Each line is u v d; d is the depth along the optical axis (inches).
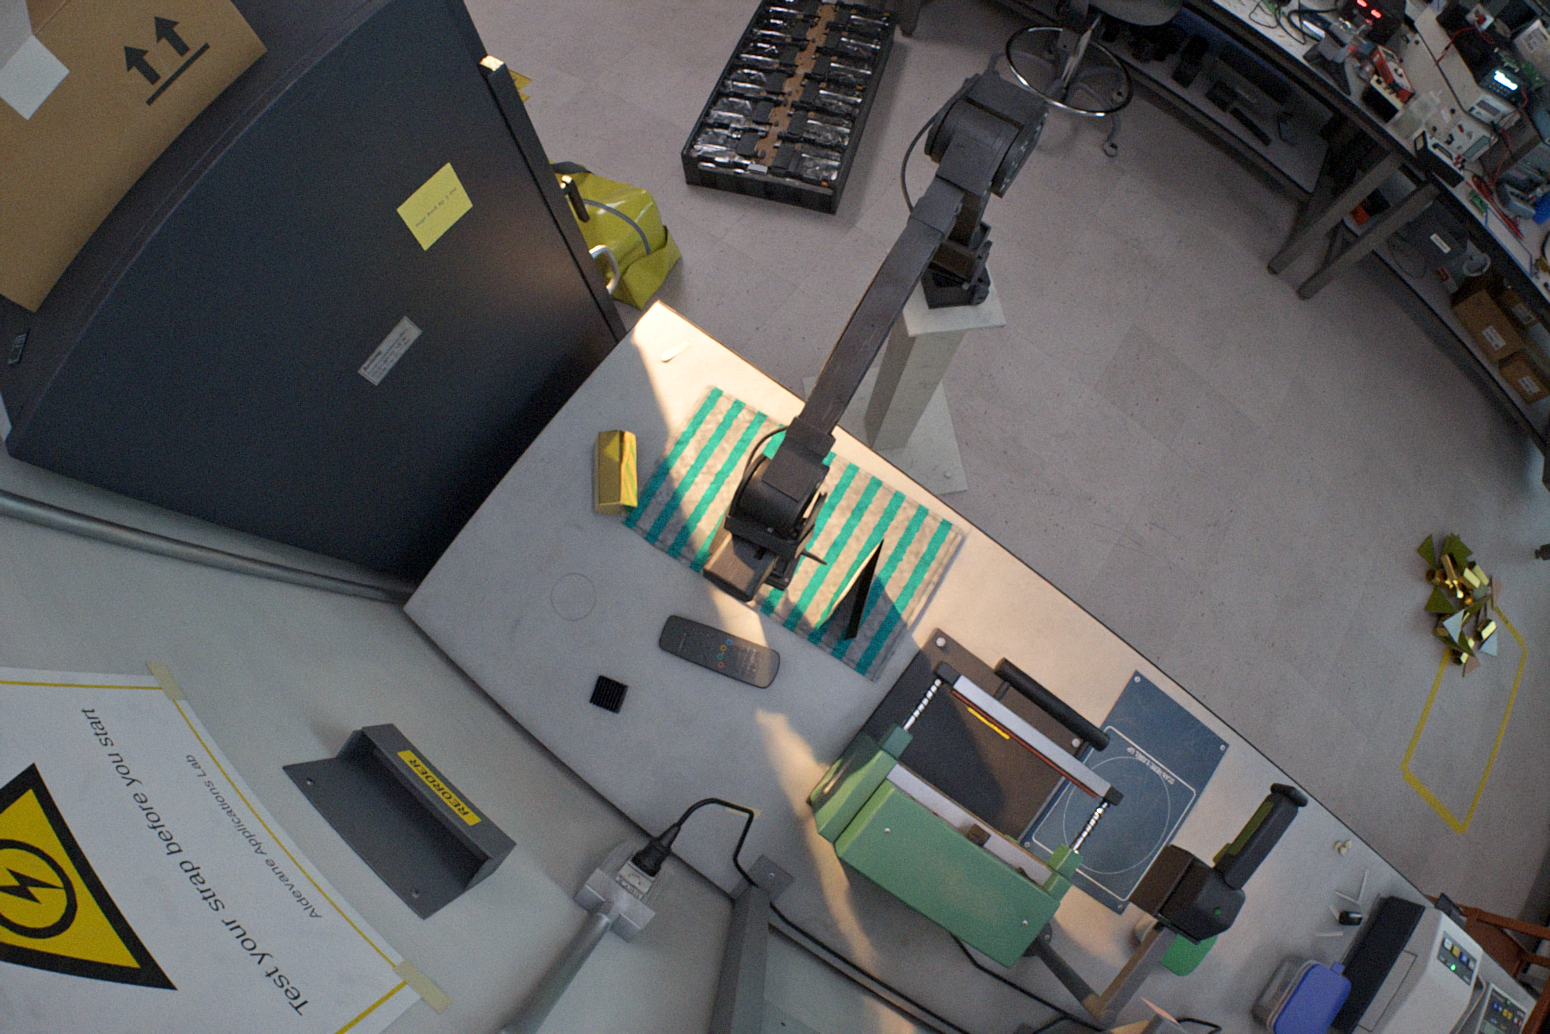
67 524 14.21
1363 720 65.70
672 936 24.67
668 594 35.59
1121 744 33.30
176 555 19.40
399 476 32.08
